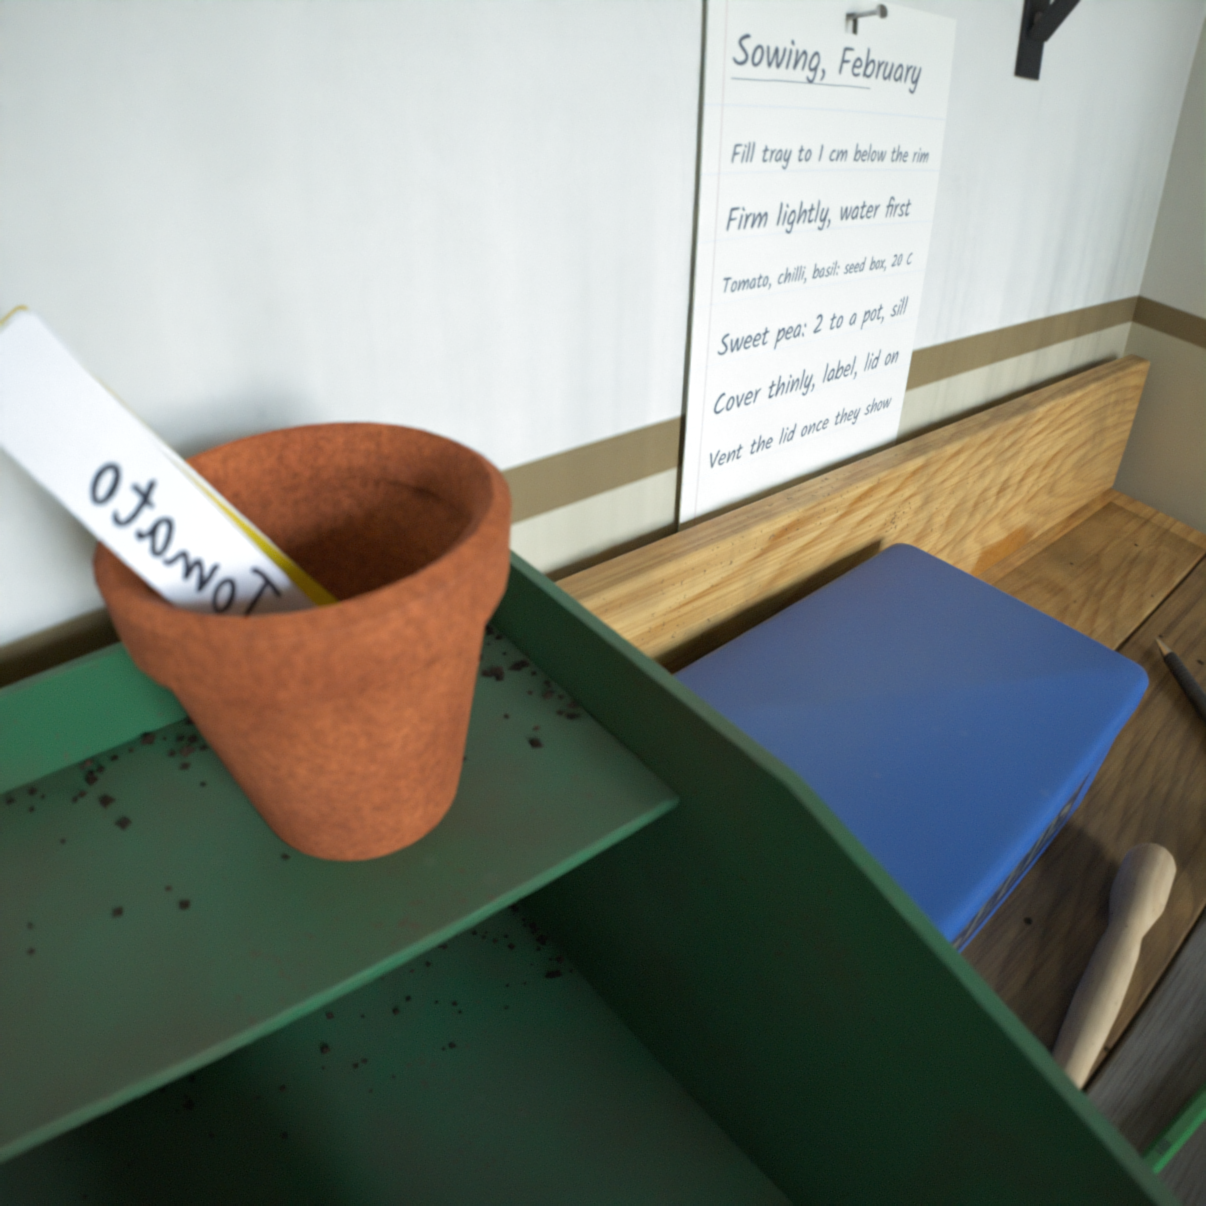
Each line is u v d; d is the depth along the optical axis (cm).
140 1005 13.6
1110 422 53.7
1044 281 44.3
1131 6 37.1
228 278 19.1
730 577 32.9
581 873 24.7
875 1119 16.4
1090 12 35.0
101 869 16.1
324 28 17.2
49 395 10.1
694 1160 22.6
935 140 32.0
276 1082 24.3
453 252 22.5
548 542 30.2
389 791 15.4
